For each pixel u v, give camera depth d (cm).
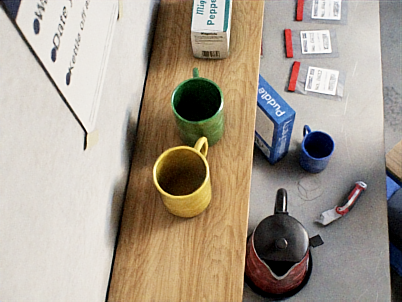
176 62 93.5
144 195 83.2
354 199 132.3
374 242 129.5
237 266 77.5
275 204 125.6
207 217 80.9
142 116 89.3
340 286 125.6
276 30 158.5
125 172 83.7
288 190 136.7
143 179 84.4
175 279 77.3
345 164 138.7
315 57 153.3
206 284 76.6
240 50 93.7
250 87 90.3
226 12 87.7
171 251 79.1
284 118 118.6
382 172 137.1
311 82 148.9
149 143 87.0
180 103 84.1
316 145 139.8
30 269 49.9
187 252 78.8
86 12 59.0
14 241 46.1
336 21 157.9
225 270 77.3
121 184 81.7
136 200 82.9
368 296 124.2
